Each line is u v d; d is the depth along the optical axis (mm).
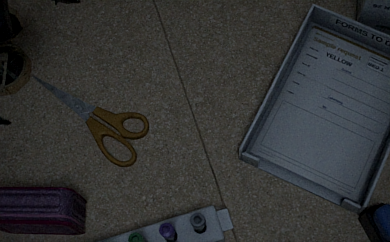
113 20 811
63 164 738
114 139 746
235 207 705
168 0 818
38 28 815
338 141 716
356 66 751
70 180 730
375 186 658
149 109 758
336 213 694
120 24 808
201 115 751
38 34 811
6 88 760
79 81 780
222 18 801
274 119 731
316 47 764
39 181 732
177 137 742
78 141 748
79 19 816
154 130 747
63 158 741
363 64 751
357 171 700
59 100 771
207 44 788
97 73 782
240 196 709
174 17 807
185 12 808
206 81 768
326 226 689
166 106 758
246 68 771
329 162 707
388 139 708
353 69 750
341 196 697
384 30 766
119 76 778
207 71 773
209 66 776
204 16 804
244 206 705
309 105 735
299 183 707
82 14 818
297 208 700
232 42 787
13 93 777
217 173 722
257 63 773
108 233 702
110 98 767
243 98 756
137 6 817
